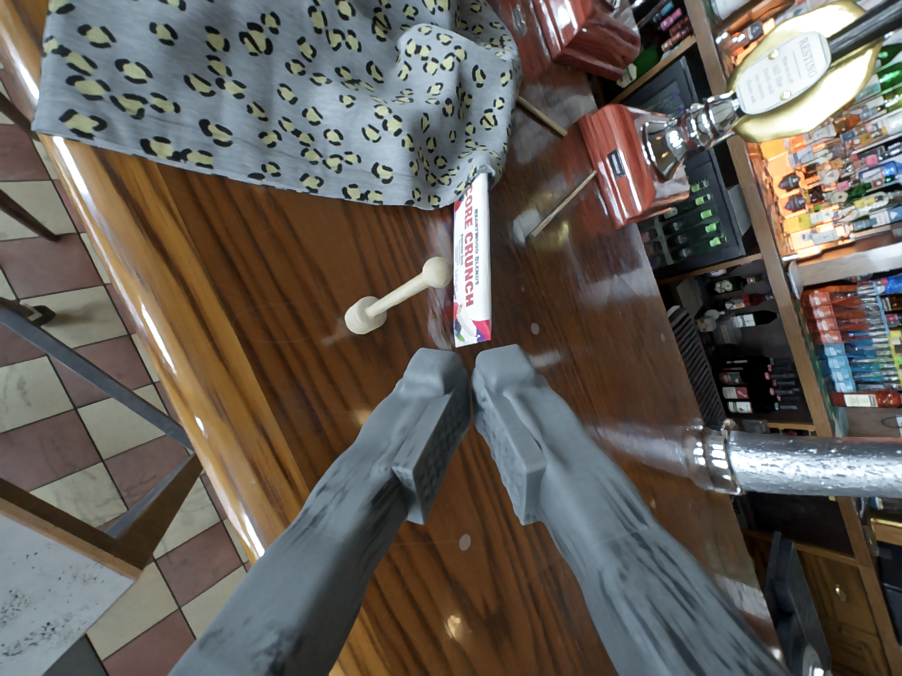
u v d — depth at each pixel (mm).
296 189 196
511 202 320
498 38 312
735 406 1627
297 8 195
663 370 462
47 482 749
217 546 903
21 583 209
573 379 333
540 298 322
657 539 52
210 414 157
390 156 224
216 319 164
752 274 1821
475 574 228
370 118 216
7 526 209
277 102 196
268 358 175
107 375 696
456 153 273
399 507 71
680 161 420
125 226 150
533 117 369
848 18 316
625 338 411
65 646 215
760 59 329
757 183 1260
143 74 159
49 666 210
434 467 78
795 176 1353
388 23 258
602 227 423
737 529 527
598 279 396
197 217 166
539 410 80
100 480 796
